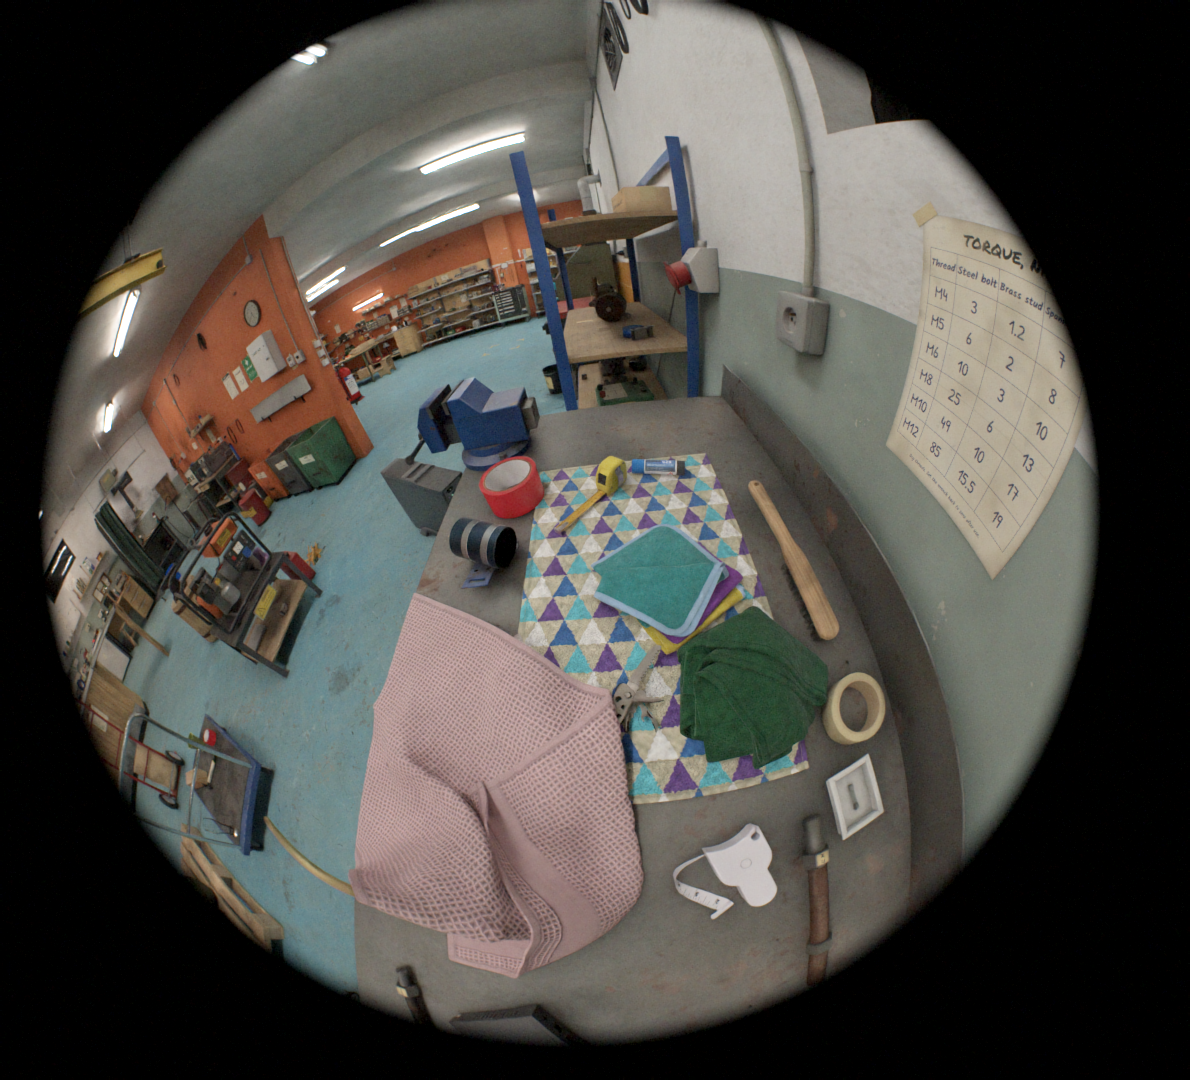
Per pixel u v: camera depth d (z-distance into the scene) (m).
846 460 0.338
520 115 1.286
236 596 1.063
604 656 0.338
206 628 1.358
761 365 0.541
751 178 0.293
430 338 7.498
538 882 0.145
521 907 0.107
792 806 0.168
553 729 0.269
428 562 0.500
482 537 0.417
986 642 0.091
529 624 0.385
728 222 0.448
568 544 0.470
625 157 0.938
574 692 0.309
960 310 0.085
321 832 0.613
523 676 0.314
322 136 0.589
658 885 0.147
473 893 0.107
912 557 0.217
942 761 0.084
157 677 1.070
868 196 0.115
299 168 0.779
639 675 0.299
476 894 0.107
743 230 0.410
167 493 2.771
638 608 0.344
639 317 1.272
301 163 0.737
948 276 0.080
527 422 0.643
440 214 3.417
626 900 0.132
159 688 0.978
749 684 0.238
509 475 0.587
